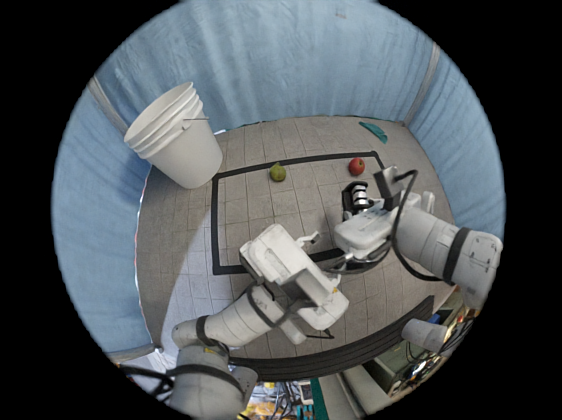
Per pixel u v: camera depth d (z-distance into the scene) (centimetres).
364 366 54.8
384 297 34.4
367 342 25.7
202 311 37.5
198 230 48.7
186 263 44.3
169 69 25.4
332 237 44.5
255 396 53.8
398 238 14.8
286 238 22.8
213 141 49.1
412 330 18.9
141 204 56.5
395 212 17.3
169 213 52.5
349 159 55.2
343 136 60.4
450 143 30.8
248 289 15.6
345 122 64.7
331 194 50.0
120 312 20.4
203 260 44.5
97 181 24.3
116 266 30.7
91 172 19.5
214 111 56.1
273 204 50.2
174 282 41.5
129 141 22.2
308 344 31.6
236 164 58.0
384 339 24.5
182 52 21.1
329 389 32.4
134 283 39.3
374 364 43.1
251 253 21.2
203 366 5.7
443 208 42.0
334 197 49.5
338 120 65.4
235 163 58.3
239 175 55.8
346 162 54.7
